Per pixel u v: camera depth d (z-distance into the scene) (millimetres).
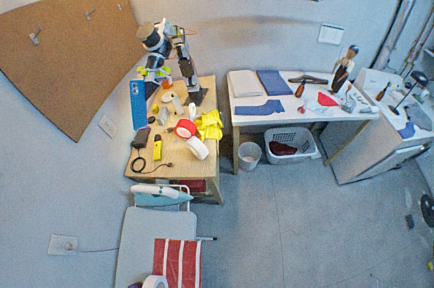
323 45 827
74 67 367
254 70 1099
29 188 208
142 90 398
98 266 364
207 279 920
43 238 205
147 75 392
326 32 732
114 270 434
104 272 378
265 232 1116
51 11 206
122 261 419
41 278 141
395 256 553
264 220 1185
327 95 820
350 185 1182
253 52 967
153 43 344
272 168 1494
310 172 1383
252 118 780
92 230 403
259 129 1757
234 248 1071
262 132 1808
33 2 133
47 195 262
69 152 371
